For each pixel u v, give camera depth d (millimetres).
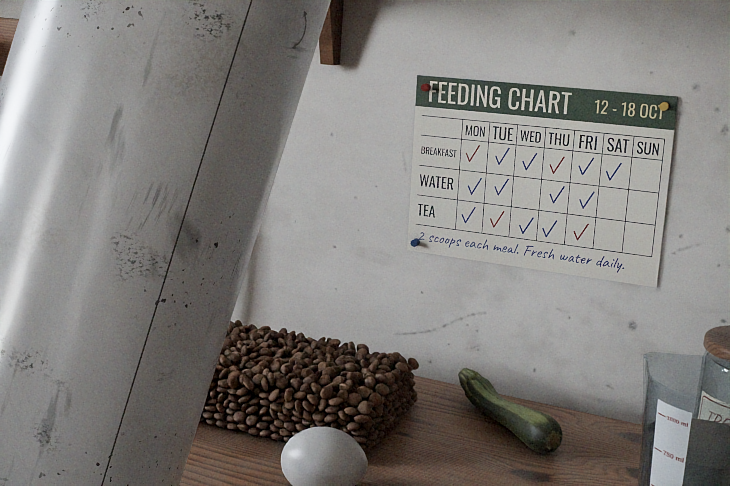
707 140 1107
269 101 404
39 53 385
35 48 387
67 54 379
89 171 377
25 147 383
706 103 1100
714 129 1102
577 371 1216
